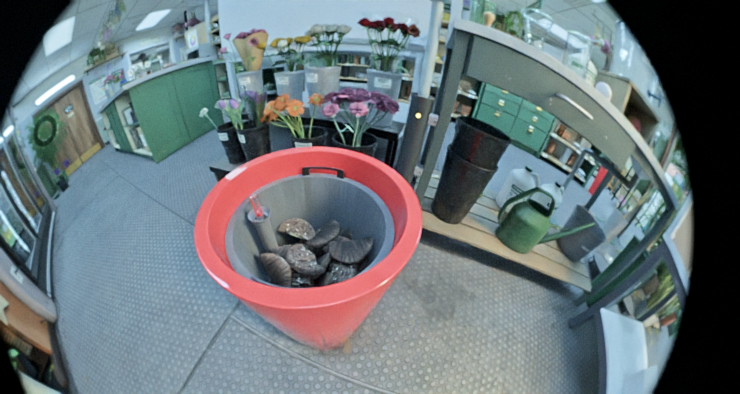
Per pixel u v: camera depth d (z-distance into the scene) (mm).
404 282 758
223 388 455
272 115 795
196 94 1544
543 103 279
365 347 591
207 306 644
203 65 1412
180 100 1407
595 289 467
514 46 225
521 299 673
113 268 681
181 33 2661
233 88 1293
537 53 200
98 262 683
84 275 599
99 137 2416
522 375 446
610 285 413
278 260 308
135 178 1322
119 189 1206
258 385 481
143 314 566
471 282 751
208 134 1878
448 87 396
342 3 646
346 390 491
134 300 597
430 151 548
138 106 1021
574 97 206
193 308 629
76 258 658
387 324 645
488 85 1799
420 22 613
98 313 493
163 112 1300
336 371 536
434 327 630
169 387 406
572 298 624
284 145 1554
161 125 1347
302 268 299
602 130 190
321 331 253
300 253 324
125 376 364
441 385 486
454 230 765
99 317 482
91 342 383
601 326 310
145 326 534
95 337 409
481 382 469
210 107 1794
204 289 690
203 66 1420
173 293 658
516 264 806
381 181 310
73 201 1143
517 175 747
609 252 829
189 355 506
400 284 753
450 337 600
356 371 537
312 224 442
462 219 768
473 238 738
